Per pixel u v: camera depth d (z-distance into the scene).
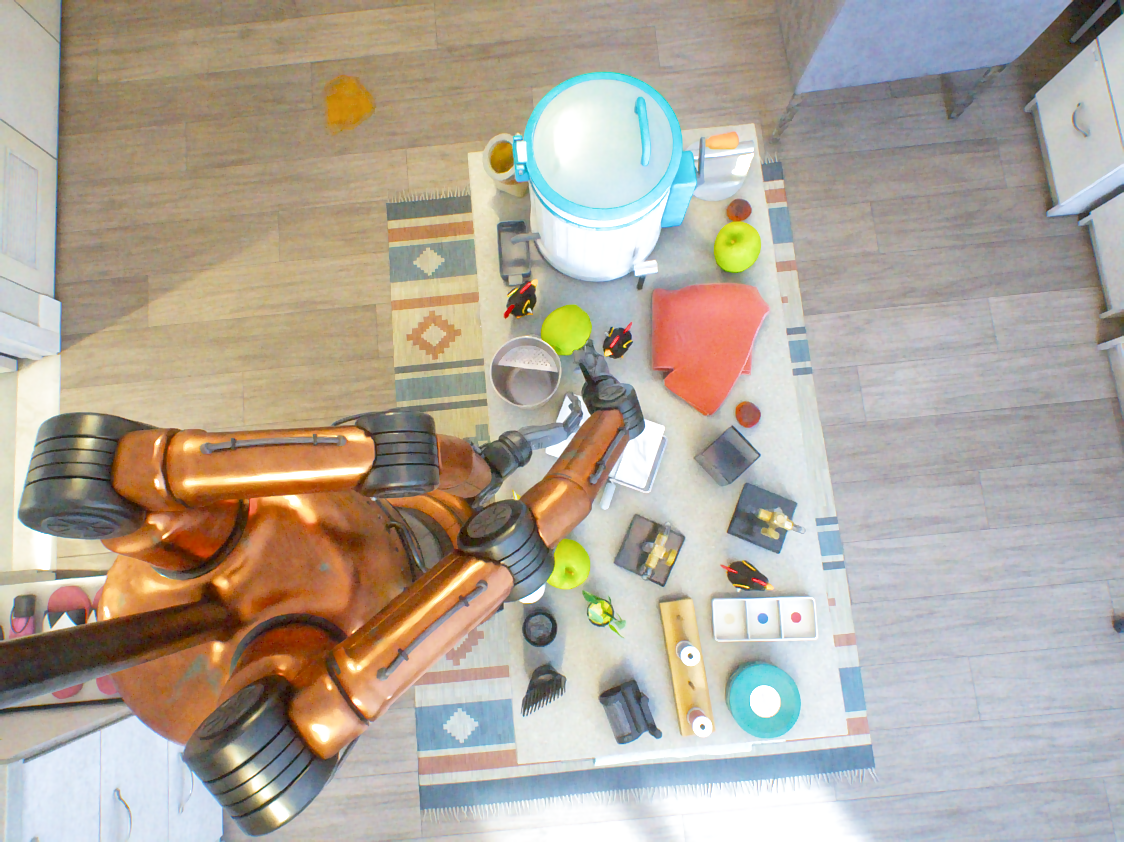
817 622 1.222
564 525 0.792
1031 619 2.083
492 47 2.432
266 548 0.827
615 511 1.262
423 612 0.697
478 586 0.719
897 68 1.984
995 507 2.137
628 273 1.333
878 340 2.230
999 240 2.272
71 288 2.331
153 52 2.465
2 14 2.201
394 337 2.270
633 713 1.149
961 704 2.050
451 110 2.398
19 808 1.235
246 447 0.695
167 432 0.689
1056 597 2.091
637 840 2.014
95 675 0.599
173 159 2.397
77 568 2.182
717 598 1.225
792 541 1.245
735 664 1.214
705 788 2.027
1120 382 2.166
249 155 2.392
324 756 0.645
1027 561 2.109
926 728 2.042
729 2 2.435
